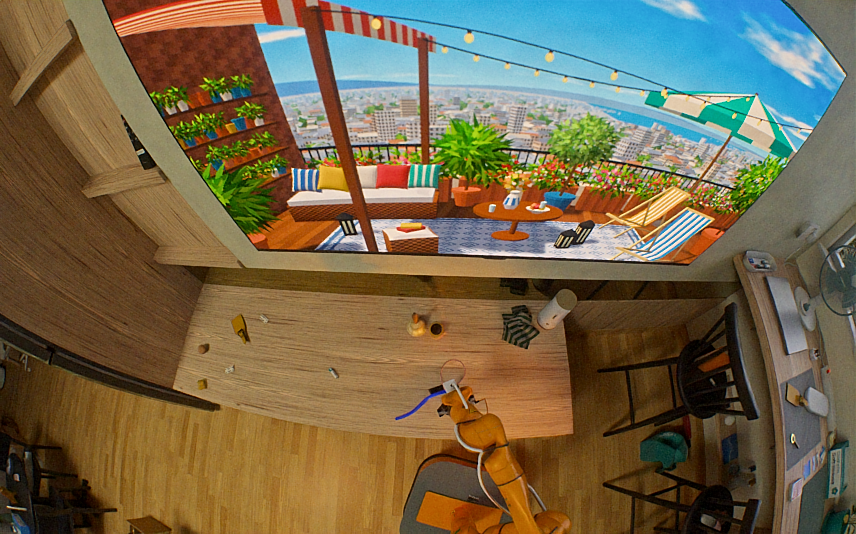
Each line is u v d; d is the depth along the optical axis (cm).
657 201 50.7
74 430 115.6
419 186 54.0
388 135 44.3
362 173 51.6
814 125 21.0
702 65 24.9
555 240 66.0
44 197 41.6
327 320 122.0
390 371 110.8
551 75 33.1
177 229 88.9
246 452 133.8
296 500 121.7
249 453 133.7
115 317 75.1
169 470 119.9
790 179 40.0
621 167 45.0
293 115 40.6
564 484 123.6
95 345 63.8
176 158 53.7
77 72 29.6
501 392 105.4
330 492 125.5
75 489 76.5
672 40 23.8
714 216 51.2
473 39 30.2
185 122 39.1
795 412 39.7
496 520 95.4
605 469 124.9
